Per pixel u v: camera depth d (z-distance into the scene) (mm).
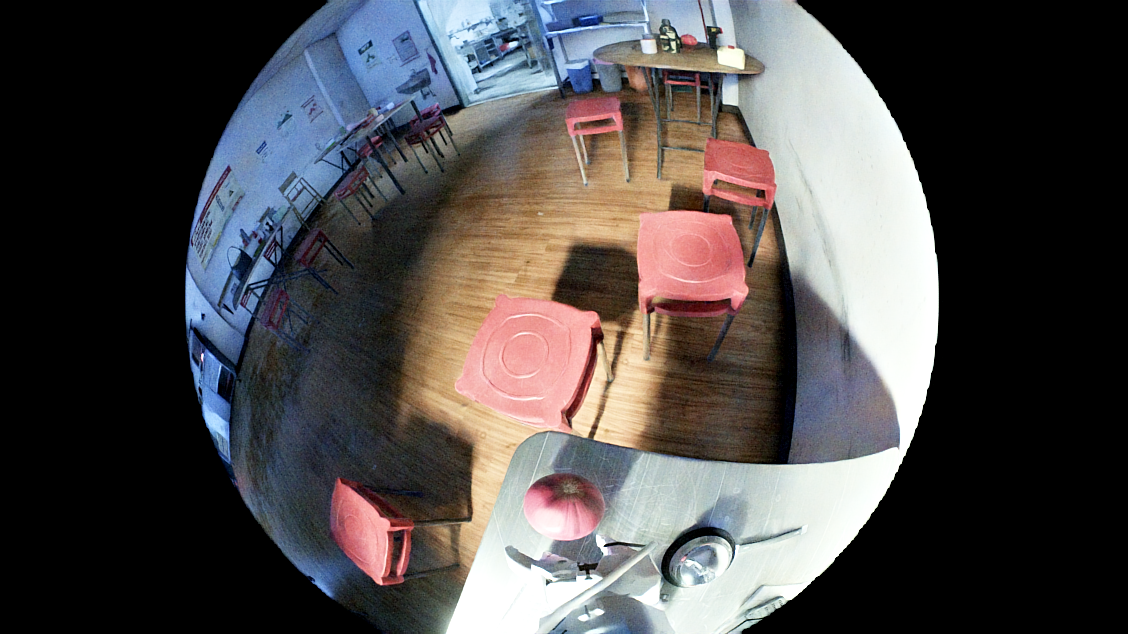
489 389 681
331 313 1791
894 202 249
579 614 77
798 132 782
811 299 784
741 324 1067
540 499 230
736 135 1780
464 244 1729
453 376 1264
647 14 1844
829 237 644
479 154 2396
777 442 776
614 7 1898
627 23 1802
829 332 615
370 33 2277
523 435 1055
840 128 429
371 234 2199
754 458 779
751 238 1268
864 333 411
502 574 233
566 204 1694
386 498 977
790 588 93
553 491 234
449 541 839
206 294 1406
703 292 677
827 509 160
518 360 705
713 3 1109
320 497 989
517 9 6314
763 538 184
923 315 155
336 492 575
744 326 1058
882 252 336
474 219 1842
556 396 636
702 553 176
